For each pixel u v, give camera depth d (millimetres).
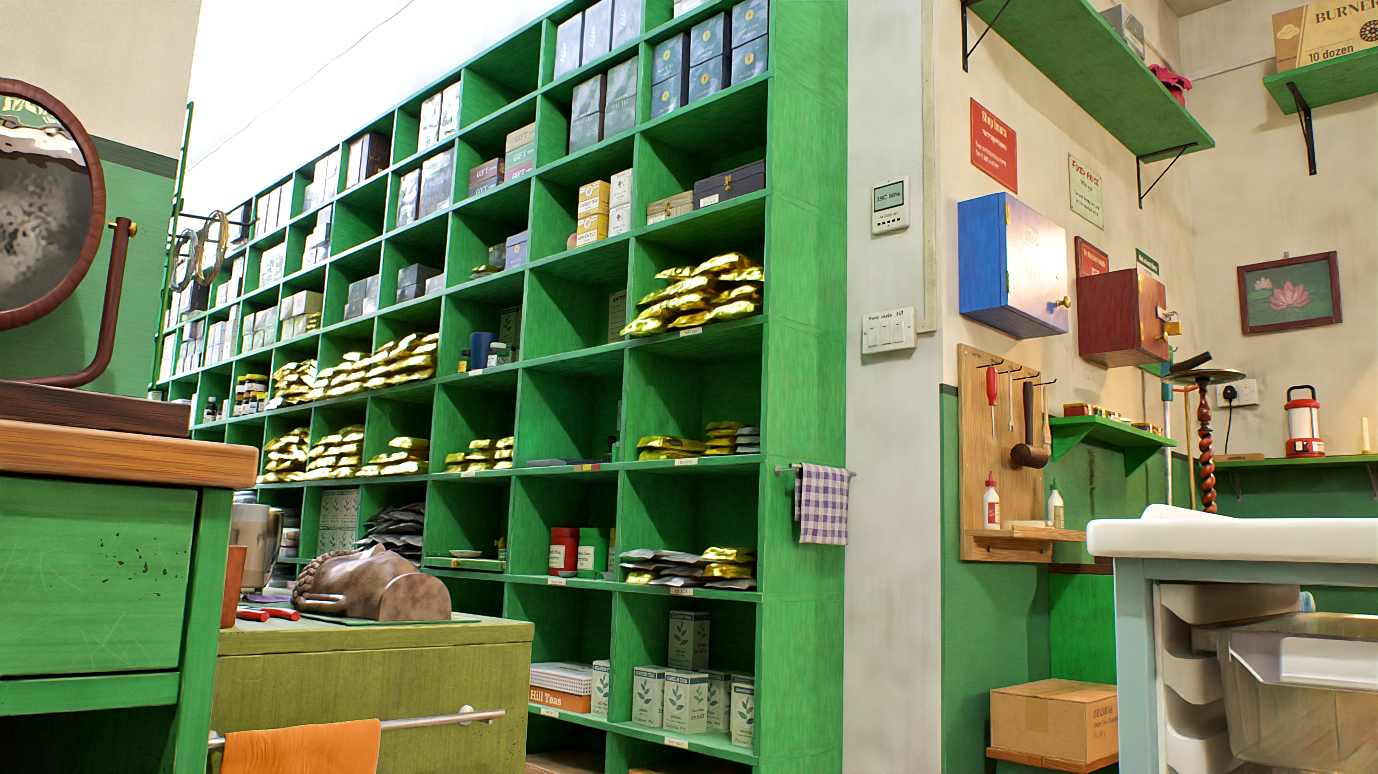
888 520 2065
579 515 2723
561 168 2664
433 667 1116
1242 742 659
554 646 2617
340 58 4471
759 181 2121
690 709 2077
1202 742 591
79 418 544
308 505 3499
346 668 1040
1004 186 2328
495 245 3082
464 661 1146
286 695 990
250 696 964
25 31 861
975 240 2092
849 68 2326
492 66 3102
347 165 3735
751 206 2135
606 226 2539
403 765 1077
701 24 2336
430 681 1111
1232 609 667
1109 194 2856
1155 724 595
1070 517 2430
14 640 470
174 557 528
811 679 2003
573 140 2648
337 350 3637
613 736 2171
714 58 2286
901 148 2182
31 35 864
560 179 2744
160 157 938
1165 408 2849
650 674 2170
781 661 1938
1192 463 2945
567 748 2590
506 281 2810
